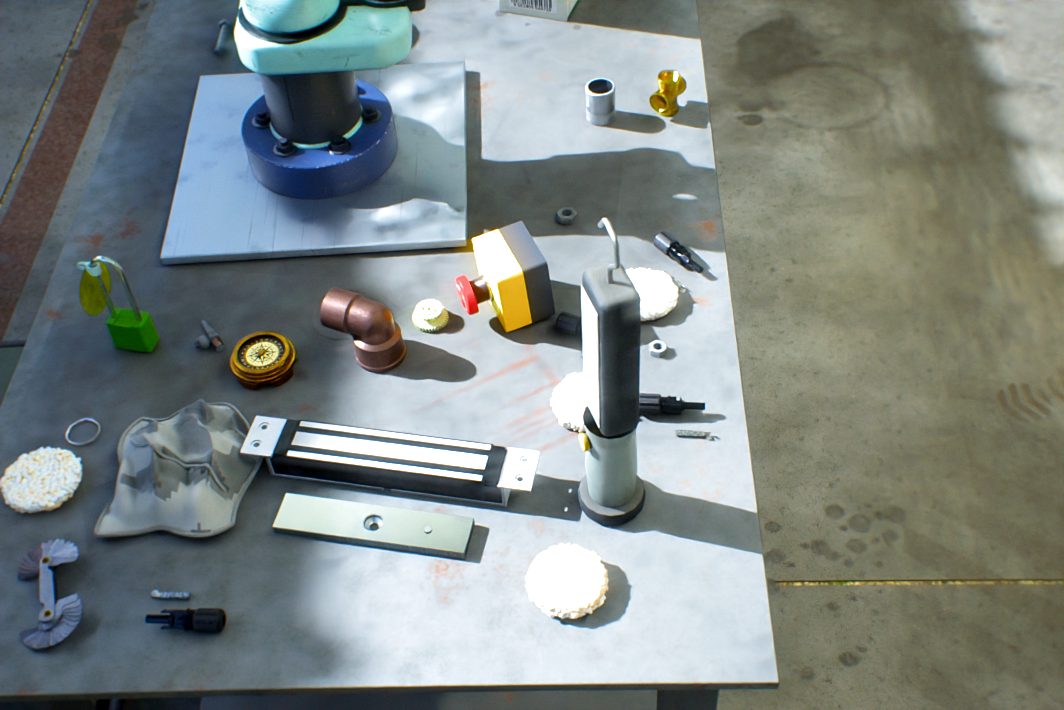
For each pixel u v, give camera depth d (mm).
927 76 2944
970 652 1968
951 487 2174
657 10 1681
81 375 1287
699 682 1034
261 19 1310
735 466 1177
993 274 2509
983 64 2964
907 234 2596
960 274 2513
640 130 1515
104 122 2954
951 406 2292
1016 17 3081
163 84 1613
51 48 3159
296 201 1431
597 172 1466
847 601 2035
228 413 1227
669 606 1081
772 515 2150
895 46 3027
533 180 1462
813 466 2215
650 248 1378
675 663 1046
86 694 1053
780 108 2890
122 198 1468
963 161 2739
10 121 2968
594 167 1473
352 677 1050
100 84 3052
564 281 1349
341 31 1324
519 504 1158
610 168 1470
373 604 1095
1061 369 2339
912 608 2022
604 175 1462
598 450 1075
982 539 2103
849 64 2988
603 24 1665
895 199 2668
